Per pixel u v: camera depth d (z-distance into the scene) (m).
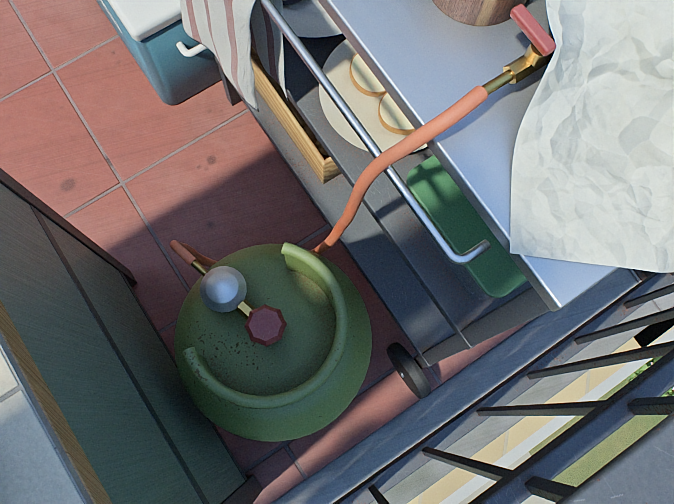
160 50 1.250
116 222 1.386
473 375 1.325
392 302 1.176
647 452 0.367
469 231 0.769
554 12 0.524
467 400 1.312
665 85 0.544
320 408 0.904
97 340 0.753
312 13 0.947
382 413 1.301
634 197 0.553
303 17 0.942
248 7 0.660
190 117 1.452
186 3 0.887
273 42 0.804
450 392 1.315
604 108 0.564
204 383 0.769
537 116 0.547
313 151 1.143
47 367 0.538
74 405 0.544
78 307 0.762
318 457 1.277
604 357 0.810
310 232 1.392
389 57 0.583
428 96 0.574
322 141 0.910
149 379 0.896
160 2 1.182
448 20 0.594
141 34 1.177
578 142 0.563
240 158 1.431
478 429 1.298
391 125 0.891
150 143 1.434
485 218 0.560
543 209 0.549
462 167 0.558
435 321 1.169
